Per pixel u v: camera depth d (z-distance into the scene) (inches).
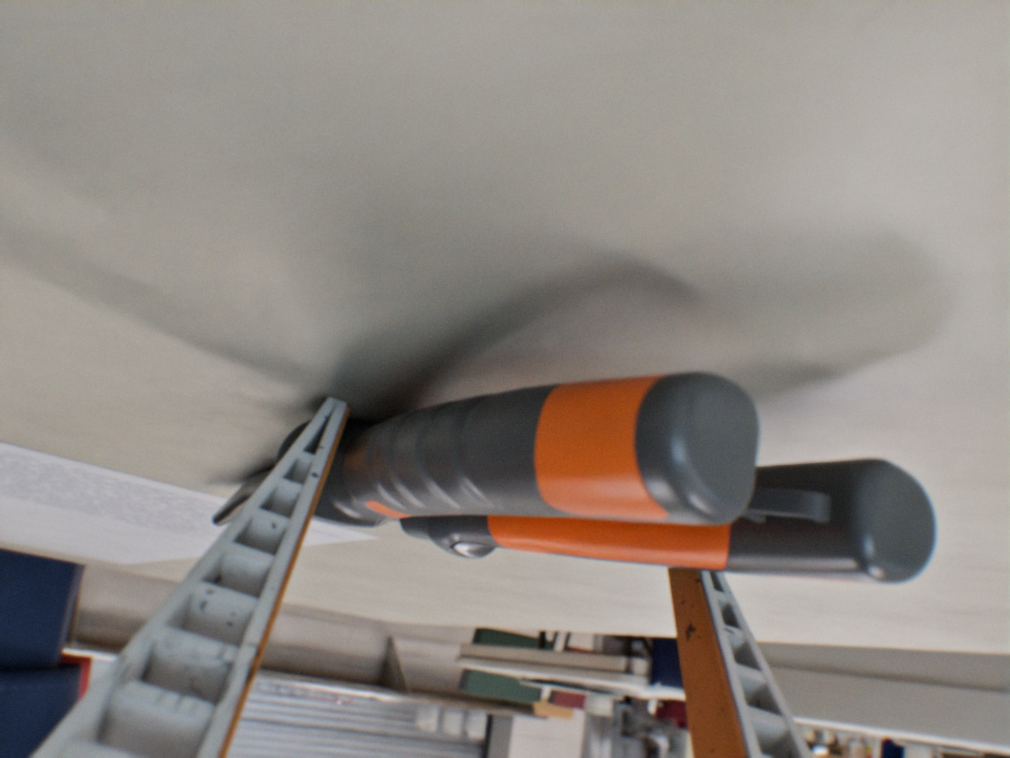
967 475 6.62
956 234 3.62
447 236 4.28
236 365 6.71
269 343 6.13
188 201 4.33
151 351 6.69
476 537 7.58
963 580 10.44
